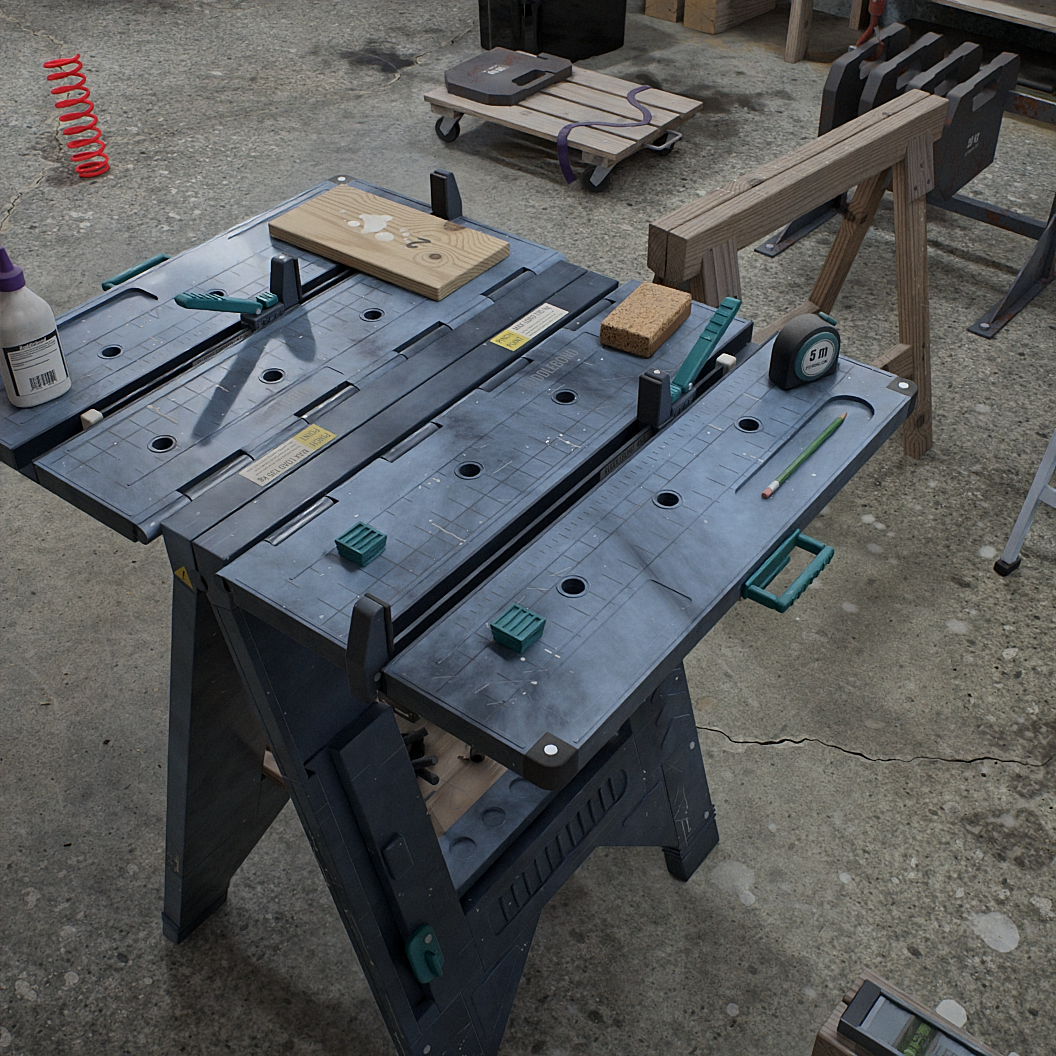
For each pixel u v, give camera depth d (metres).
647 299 1.502
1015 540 2.508
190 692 1.406
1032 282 3.373
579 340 1.491
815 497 1.273
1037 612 2.465
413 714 1.807
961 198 3.476
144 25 4.873
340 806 1.429
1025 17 3.998
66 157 3.987
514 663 1.103
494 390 1.412
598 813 1.795
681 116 3.870
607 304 1.555
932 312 3.297
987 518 2.677
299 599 1.161
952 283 3.409
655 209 3.721
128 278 1.636
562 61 4.075
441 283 1.547
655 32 4.813
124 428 1.358
